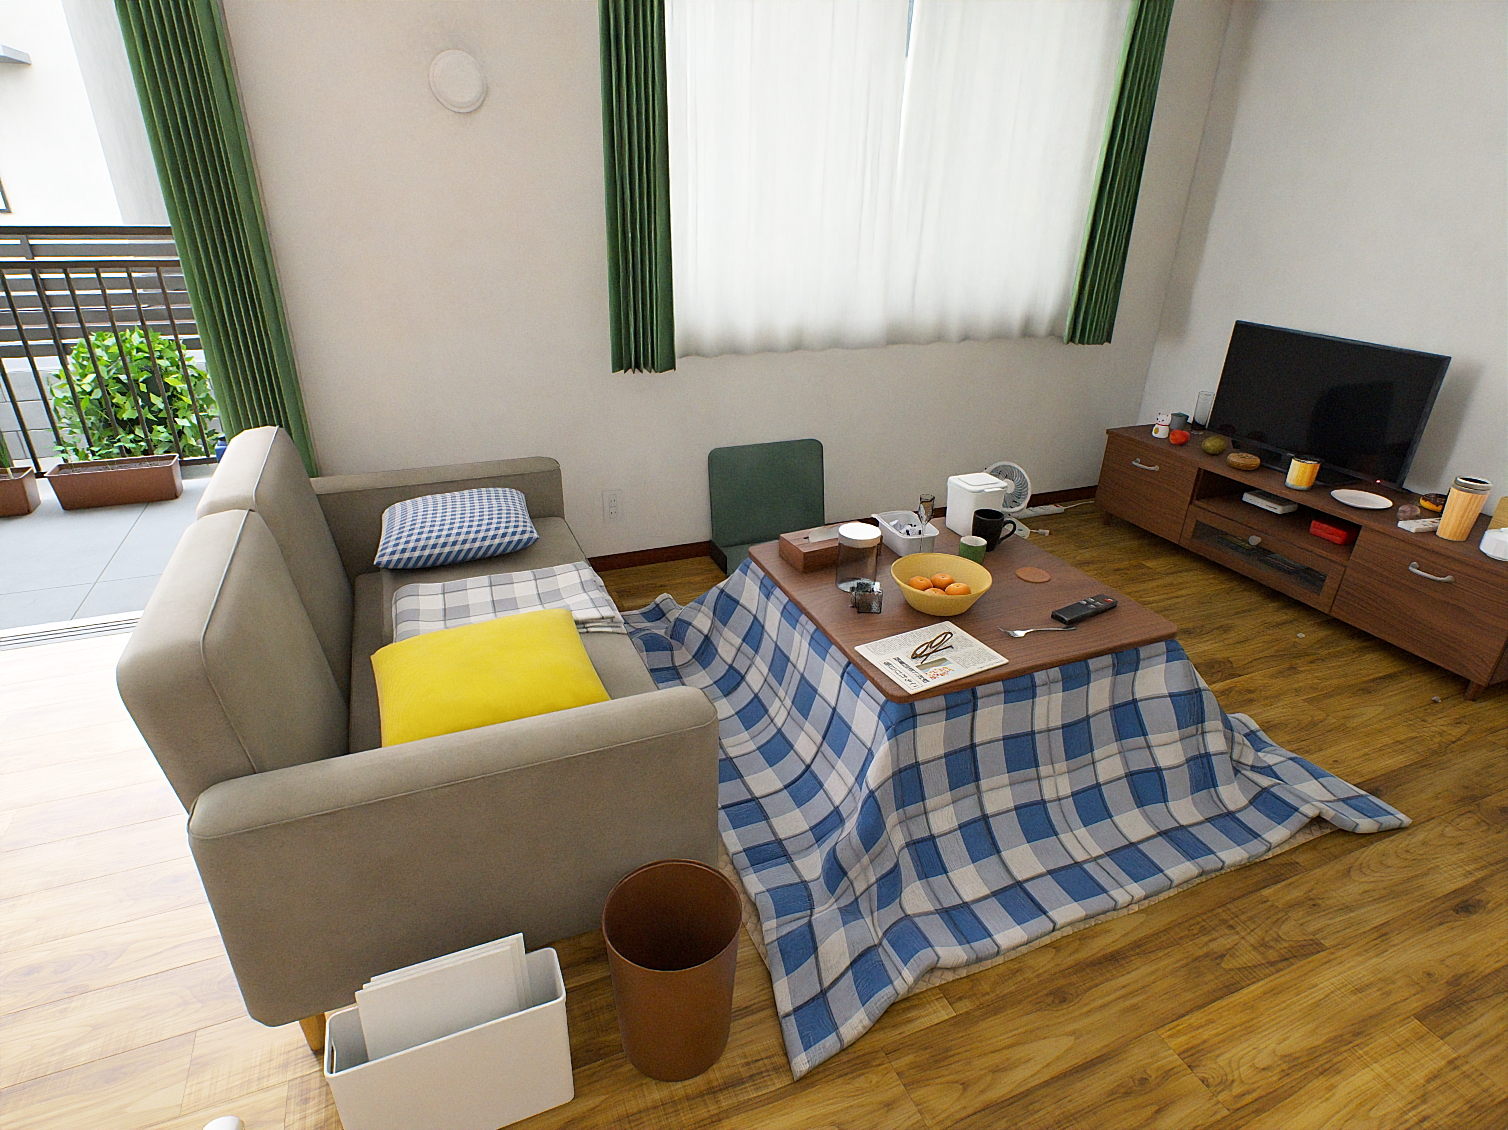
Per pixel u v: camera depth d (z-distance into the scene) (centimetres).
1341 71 279.7
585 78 238.0
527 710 139.7
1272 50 299.7
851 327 294.6
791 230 271.8
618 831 135.0
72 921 157.9
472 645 152.6
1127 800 187.0
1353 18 274.1
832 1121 127.5
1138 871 171.4
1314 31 285.7
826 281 284.0
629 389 280.1
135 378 498.7
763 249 274.5
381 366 247.6
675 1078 131.9
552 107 237.7
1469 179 251.4
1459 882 175.0
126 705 111.0
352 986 126.8
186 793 118.5
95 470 348.7
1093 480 383.9
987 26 271.8
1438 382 249.6
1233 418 313.1
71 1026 138.7
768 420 305.4
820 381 307.3
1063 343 344.6
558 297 259.3
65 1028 138.3
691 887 140.3
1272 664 254.2
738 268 273.0
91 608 269.0
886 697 168.1
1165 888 169.3
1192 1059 137.9
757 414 302.7
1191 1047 139.9
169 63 189.4
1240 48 310.3
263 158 216.7
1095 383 360.3
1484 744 219.4
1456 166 254.0
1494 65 242.0
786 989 144.0
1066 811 182.3
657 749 131.3
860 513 339.1
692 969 119.6
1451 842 185.8
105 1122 124.9
